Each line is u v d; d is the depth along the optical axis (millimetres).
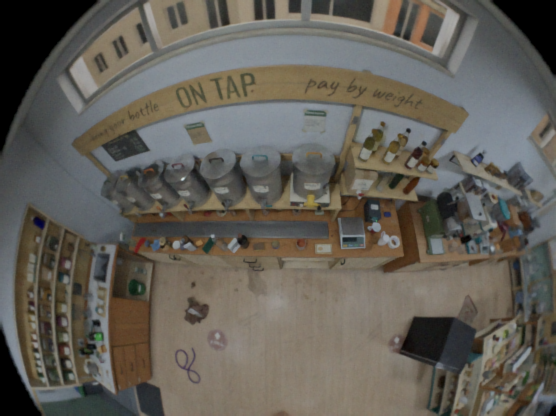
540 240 1521
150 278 2191
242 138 1138
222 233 1678
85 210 1312
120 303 1510
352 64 630
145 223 1696
